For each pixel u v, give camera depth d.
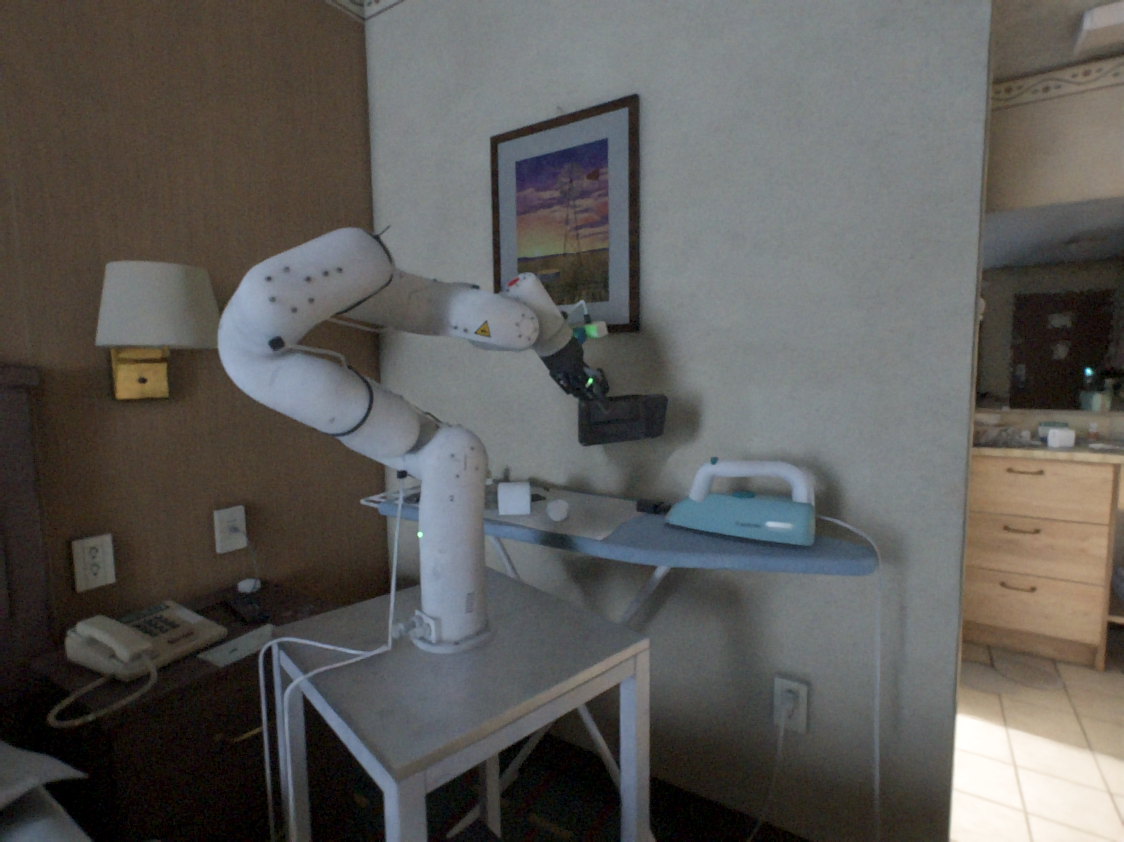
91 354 1.261
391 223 1.842
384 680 0.721
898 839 1.186
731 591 1.334
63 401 1.223
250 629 1.278
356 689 0.702
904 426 1.116
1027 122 2.486
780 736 1.192
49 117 1.186
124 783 0.996
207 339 1.219
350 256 0.671
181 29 1.387
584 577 1.555
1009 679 2.097
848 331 1.154
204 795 1.110
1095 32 2.063
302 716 0.880
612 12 1.369
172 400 1.401
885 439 1.135
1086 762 1.662
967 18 1.010
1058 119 2.431
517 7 1.513
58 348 1.213
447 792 1.578
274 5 1.578
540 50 1.486
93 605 1.282
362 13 1.818
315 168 1.701
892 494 1.137
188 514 1.442
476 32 1.593
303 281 0.626
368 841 1.418
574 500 1.369
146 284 1.147
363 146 1.841
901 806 1.177
